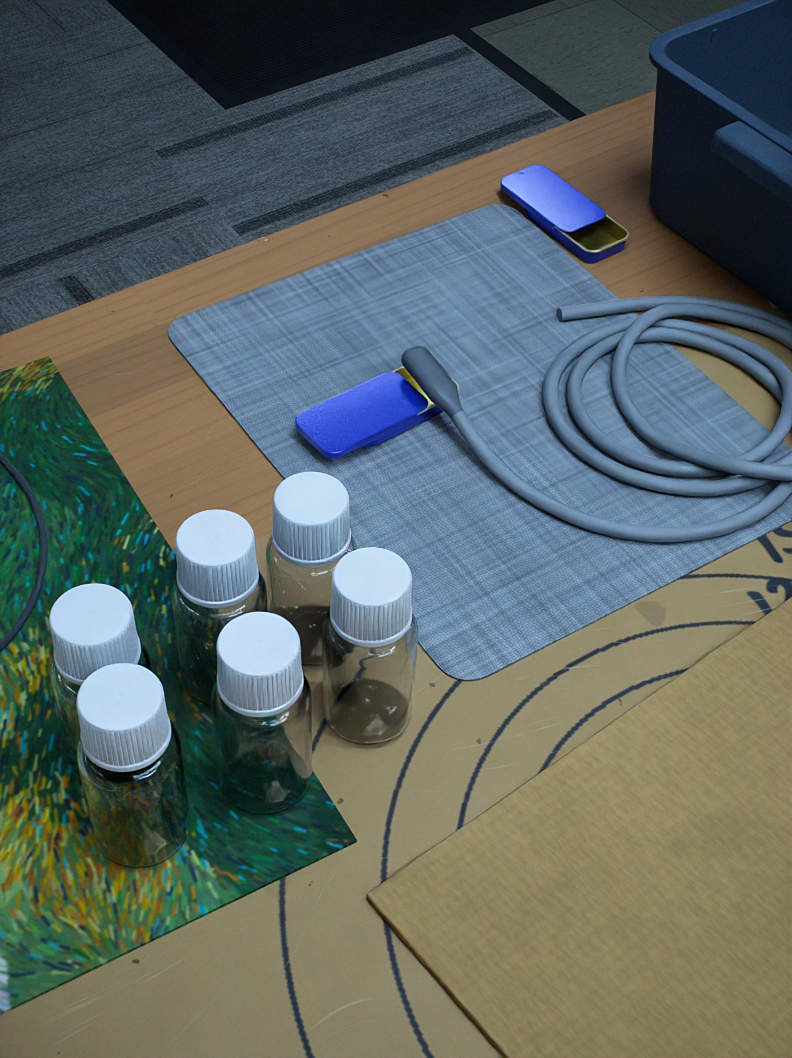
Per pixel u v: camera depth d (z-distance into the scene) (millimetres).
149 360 765
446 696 631
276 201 2314
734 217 802
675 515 704
